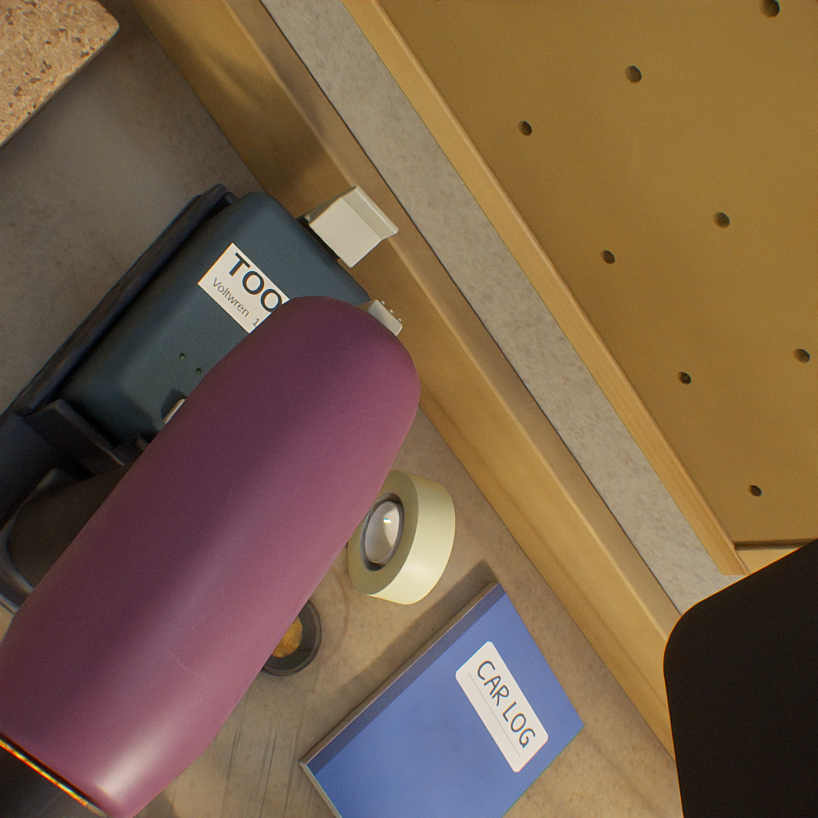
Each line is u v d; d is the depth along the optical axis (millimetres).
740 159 335
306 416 291
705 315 385
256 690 492
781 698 90
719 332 386
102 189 480
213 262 433
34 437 445
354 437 298
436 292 494
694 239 367
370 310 331
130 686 258
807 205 330
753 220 347
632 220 379
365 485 303
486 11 362
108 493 345
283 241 449
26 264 459
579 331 429
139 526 275
